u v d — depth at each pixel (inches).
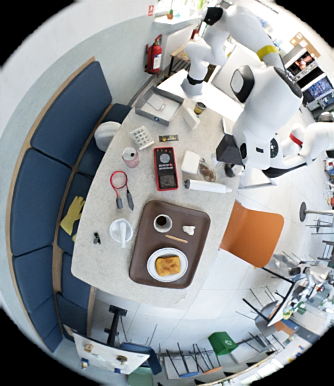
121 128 22.45
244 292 54.49
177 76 30.30
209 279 51.66
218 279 52.44
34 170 15.38
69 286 24.97
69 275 25.77
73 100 18.28
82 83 17.55
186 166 22.66
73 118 21.35
